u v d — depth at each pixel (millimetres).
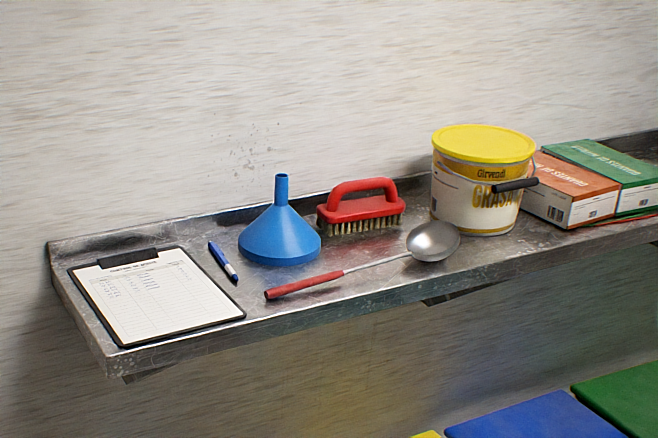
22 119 1301
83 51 1294
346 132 1563
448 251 1395
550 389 2178
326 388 1834
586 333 2138
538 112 1742
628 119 1862
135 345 1208
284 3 1399
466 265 1425
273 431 1824
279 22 1410
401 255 1410
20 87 1278
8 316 1437
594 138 1844
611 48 1749
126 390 1610
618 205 1575
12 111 1289
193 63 1378
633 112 1859
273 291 1315
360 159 1604
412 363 1915
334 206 1511
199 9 1342
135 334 1227
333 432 1905
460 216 1507
